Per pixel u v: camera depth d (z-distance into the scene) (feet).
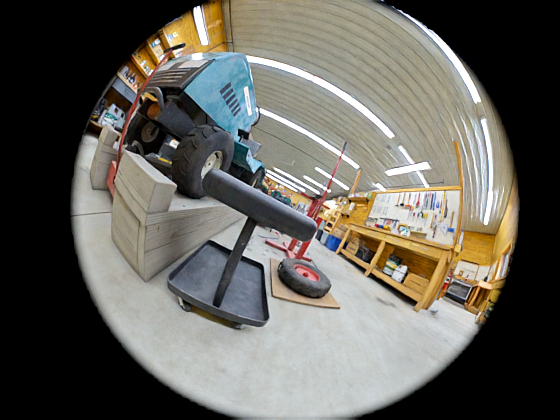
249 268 1.823
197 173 1.353
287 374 0.422
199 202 1.669
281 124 14.492
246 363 0.441
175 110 0.902
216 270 1.308
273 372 0.418
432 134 4.516
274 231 7.183
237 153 2.726
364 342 1.021
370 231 7.436
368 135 9.439
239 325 0.831
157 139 1.626
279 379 0.342
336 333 1.241
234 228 4.085
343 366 0.557
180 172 1.145
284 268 2.407
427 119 3.966
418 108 3.852
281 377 0.371
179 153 1.090
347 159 15.073
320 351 0.830
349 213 13.182
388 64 2.531
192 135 1.134
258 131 18.856
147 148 1.435
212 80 0.910
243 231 0.826
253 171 4.166
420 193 5.894
